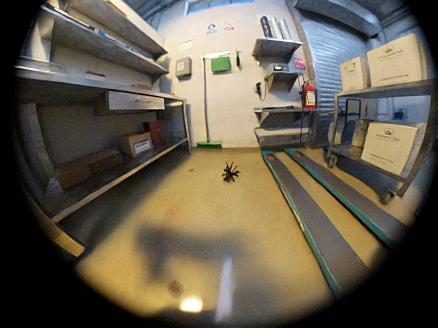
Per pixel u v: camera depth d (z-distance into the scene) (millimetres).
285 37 651
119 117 563
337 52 614
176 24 971
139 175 549
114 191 291
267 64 912
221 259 118
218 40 945
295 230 172
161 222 234
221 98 1057
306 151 842
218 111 1084
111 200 221
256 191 477
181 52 1040
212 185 569
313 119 857
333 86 717
